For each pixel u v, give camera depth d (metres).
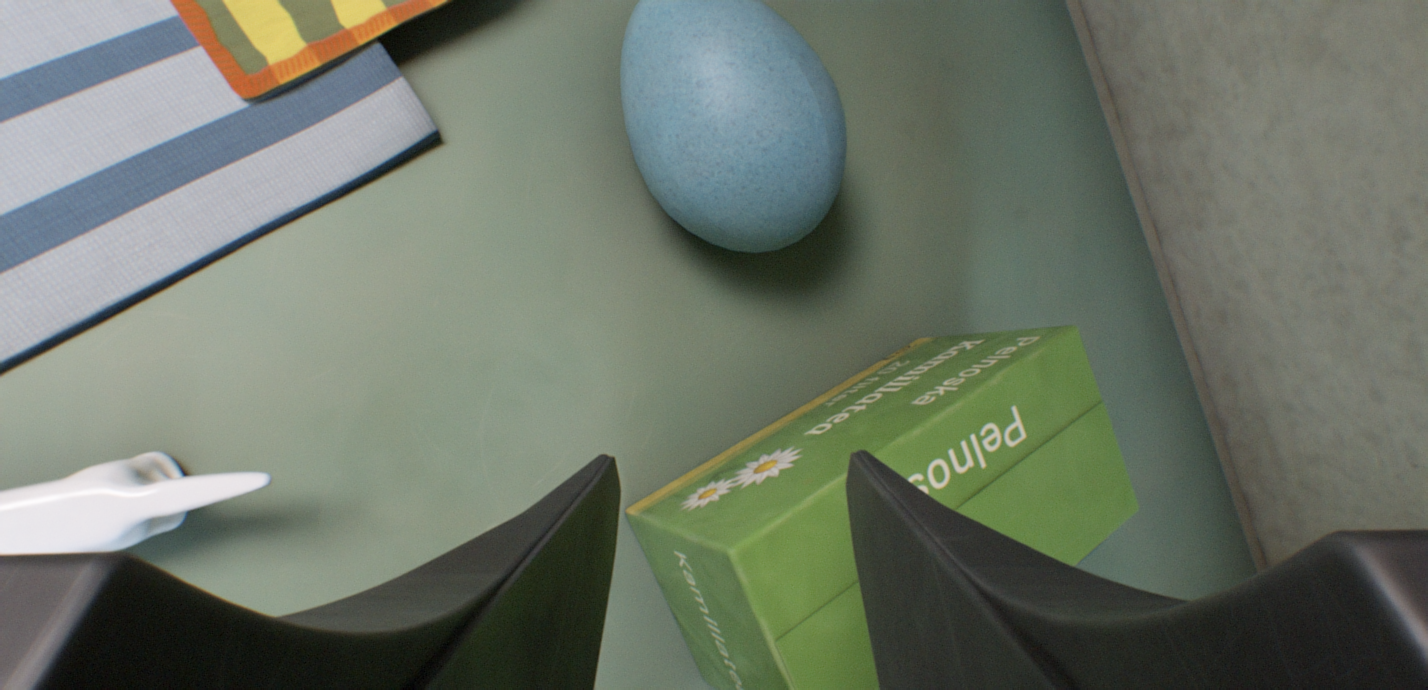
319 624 0.064
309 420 0.201
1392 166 0.276
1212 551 0.366
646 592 0.240
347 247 0.206
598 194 0.238
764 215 0.209
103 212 0.181
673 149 0.204
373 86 0.203
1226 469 0.377
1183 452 0.359
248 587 0.193
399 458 0.210
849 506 0.147
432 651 0.066
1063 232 0.328
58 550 0.161
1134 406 0.345
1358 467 0.331
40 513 0.159
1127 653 0.052
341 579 0.203
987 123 0.311
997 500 0.211
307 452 0.200
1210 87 0.312
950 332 0.298
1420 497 0.317
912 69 0.295
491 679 0.077
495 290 0.223
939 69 0.301
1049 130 0.327
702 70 0.197
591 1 0.239
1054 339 0.225
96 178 0.181
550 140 0.231
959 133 0.304
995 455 0.212
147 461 0.178
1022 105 0.320
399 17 0.203
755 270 0.261
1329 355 0.321
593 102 0.238
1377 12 0.262
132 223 0.184
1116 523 0.233
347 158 0.204
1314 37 0.278
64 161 0.178
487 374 0.221
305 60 0.196
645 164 0.215
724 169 0.201
